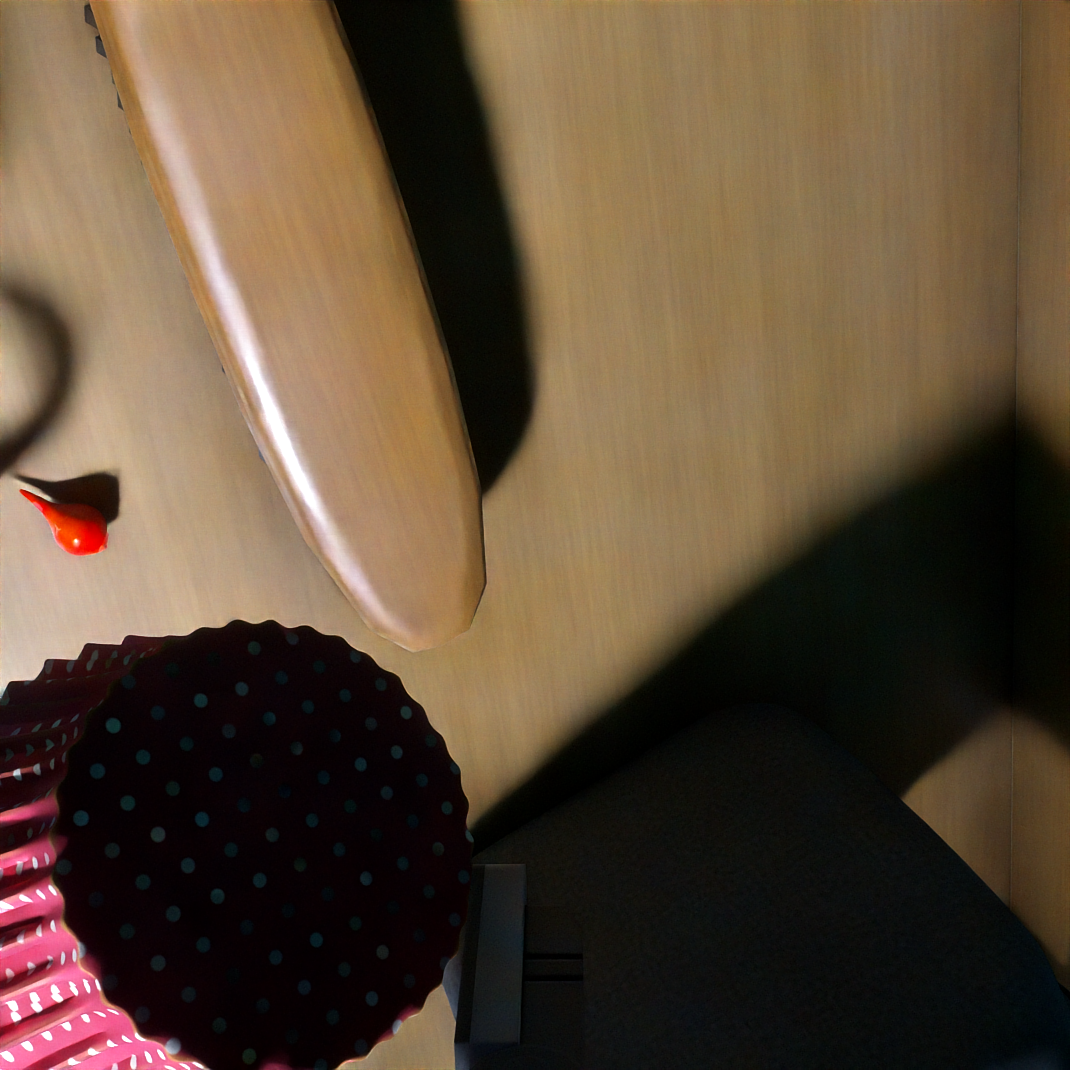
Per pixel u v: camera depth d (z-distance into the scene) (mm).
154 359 415
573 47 419
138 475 427
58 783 159
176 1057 156
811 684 544
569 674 506
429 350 384
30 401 409
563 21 415
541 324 450
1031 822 591
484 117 418
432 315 383
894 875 428
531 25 412
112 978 155
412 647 419
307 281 366
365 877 175
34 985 162
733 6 429
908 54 454
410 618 414
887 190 471
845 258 476
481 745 506
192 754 168
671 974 431
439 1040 554
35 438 413
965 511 535
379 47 401
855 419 502
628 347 463
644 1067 408
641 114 433
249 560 450
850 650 543
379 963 173
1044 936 606
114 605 441
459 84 412
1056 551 521
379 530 400
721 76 437
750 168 452
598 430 471
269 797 172
